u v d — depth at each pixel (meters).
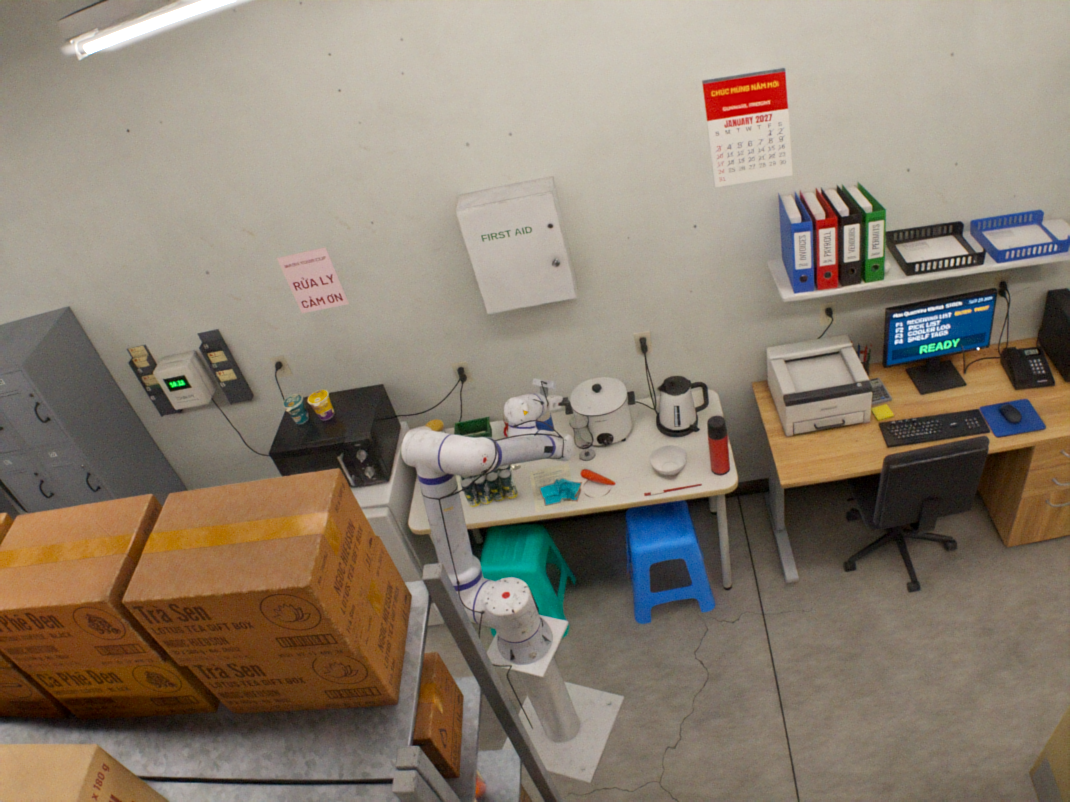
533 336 3.369
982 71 2.556
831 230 2.711
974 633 3.046
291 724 1.424
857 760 2.775
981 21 2.440
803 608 3.369
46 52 2.561
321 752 1.365
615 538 3.934
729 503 3.941
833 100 2.671
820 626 3.277
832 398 3.051
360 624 1.321
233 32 2.550
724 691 3.153
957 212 2.926
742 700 3.101
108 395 3.494
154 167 2.876
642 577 3.347
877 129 2.730
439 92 2.702
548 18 2.529
